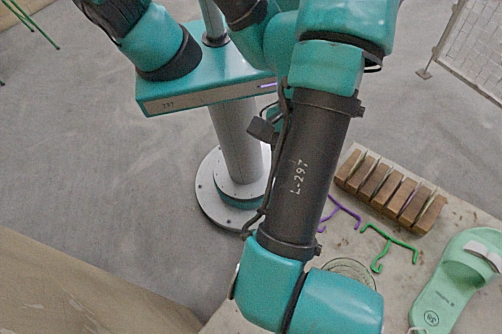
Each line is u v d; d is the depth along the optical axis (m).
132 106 1.930
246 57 0.451
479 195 1.418
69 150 1.799
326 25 0.242
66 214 1.584
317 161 0.272
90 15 0.685
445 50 1.910
